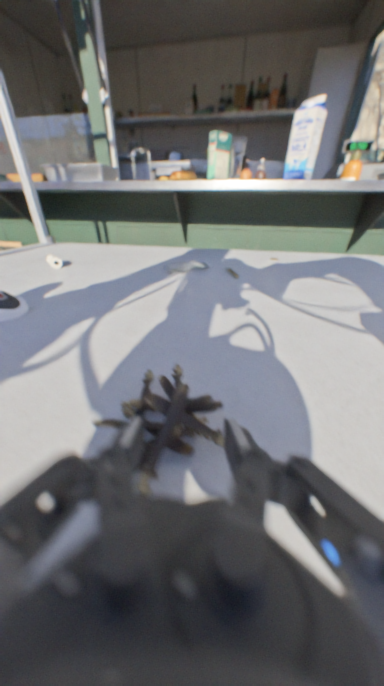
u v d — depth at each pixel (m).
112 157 1.181
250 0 1.912
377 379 0.237
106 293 0.451
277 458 0.162
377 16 1.689
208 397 0.183
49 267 0.625
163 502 0.077
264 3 1.938
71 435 0.177
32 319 0.349
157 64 2.518
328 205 1.072
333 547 0.075
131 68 2.575
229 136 0.936
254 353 0.276
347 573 0.061
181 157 2.685
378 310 0.393
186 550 0.060
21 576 0.072
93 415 0.193
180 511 0.073
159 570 0.055
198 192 1.115
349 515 0.072
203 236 1.252
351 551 0.067
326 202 1.067
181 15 2.076
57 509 0.094
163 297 0.436
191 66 2.473
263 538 0.056
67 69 2.688
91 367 0.249
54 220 1.366
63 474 0.089
